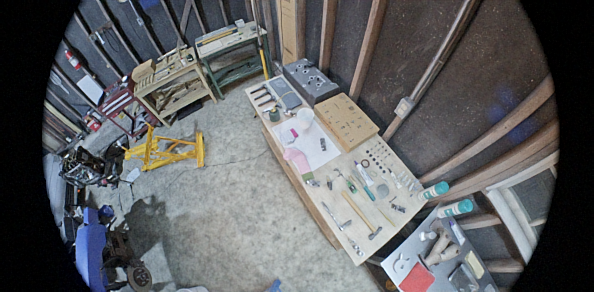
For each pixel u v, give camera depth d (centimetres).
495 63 41.5
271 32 212.0
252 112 231.0
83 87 156.3
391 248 126.5
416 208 89.7
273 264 139.2
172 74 168.5
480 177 58.5
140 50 193.4
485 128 55.9
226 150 201.5
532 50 25.8
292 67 139.8
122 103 154.1
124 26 153.4
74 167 118.3
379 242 81.6
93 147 189.6
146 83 162.0
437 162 90.0
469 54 49.9
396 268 66.8
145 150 143.5
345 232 85.5
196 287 116.4
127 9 140.4
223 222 158.6
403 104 82.0
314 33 140.0
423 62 71.9
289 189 177.4
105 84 185.0
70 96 146.1
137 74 158.5
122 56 179.4
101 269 67.2
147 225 150.0
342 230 84.0
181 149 202.3
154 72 172.0
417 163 106.5
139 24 159.5
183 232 150.4
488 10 34.0
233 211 164.8
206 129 217.9
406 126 102.4
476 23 40.9
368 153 109.8
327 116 115.8
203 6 206.2
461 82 58.9
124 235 135.7
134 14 152.0
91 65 150.3
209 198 171.1
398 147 117.8
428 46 65.1
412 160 109.9
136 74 157.6
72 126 168.5
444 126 77.0
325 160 107.7
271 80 143.9
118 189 168.2
